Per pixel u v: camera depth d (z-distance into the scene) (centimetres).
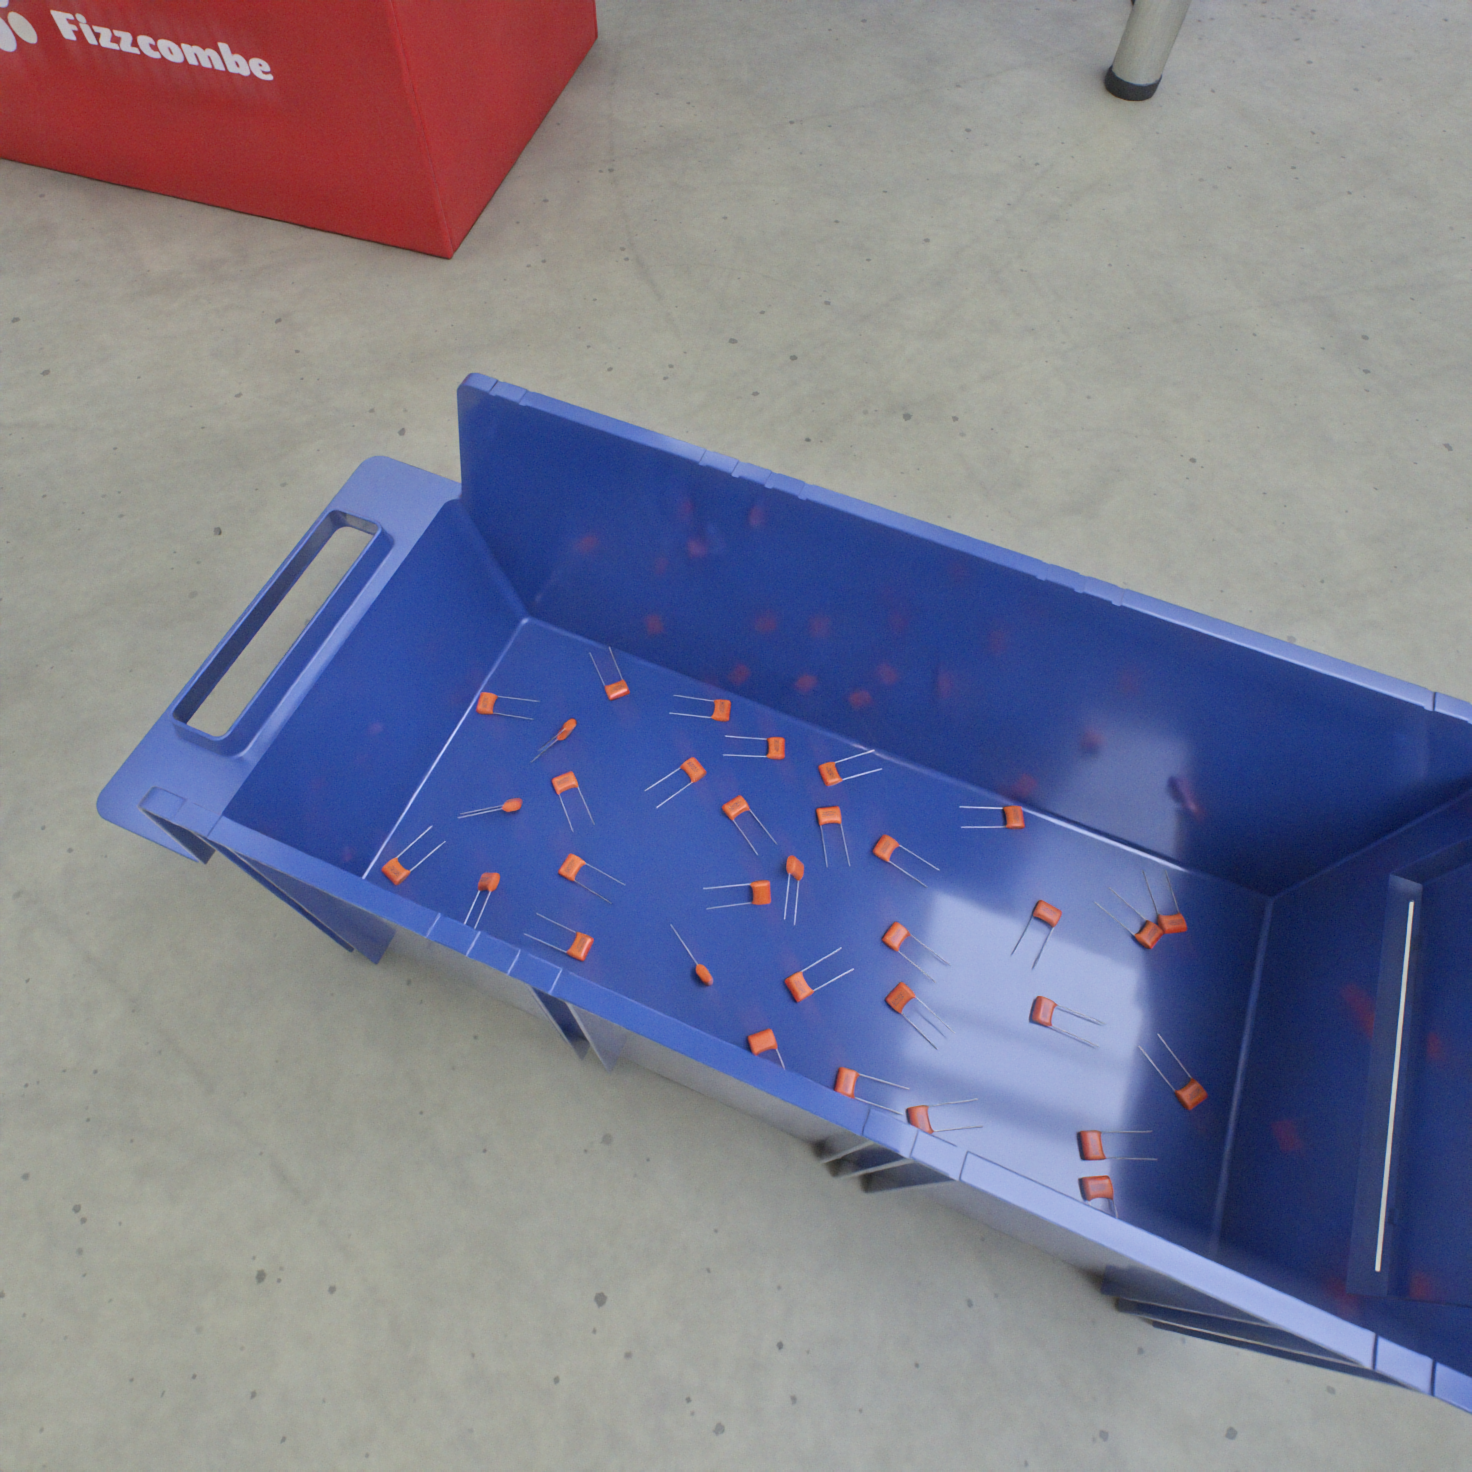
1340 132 74.0
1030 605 35.5
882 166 71.6
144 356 61.7
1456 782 34.1
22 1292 37.8
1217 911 45.1
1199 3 82.5
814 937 44.4
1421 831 36.1
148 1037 42.3
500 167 69.2
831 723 48.5
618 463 38.4
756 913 44.9
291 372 61.2
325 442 58.5
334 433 58.8
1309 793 37.9
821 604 40.7
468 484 44.0
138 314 63.5
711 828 46.8
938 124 74.1
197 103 61.4
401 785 46.6
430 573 45.4
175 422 59.1
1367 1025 34.7
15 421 59.0
